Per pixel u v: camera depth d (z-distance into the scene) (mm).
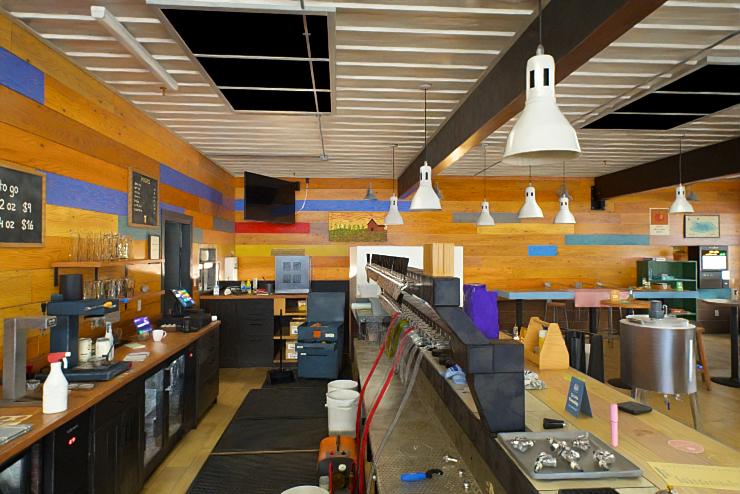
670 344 4020
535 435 1607
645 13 1945
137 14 2751
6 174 2709
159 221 5079
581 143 6366
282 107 4409
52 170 3176
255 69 3484
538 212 4799
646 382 4103
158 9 2607
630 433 1668
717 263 9132
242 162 7348
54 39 3086
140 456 3093
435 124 5116
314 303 6501
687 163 6842
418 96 4195
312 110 4502
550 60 1656
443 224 9046
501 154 7109
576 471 1378
